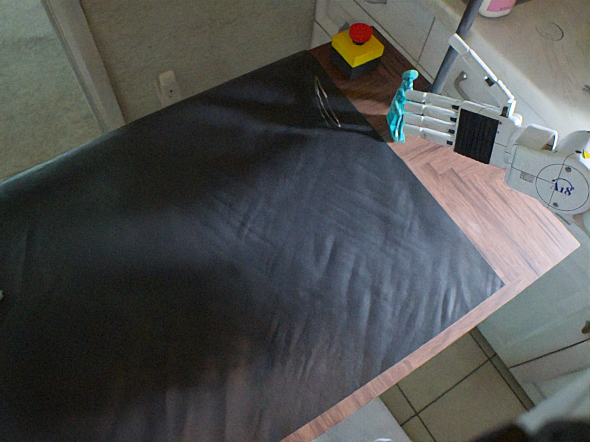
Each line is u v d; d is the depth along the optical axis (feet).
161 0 3.392
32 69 6.152
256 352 1.940
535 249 2.236
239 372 1.898
